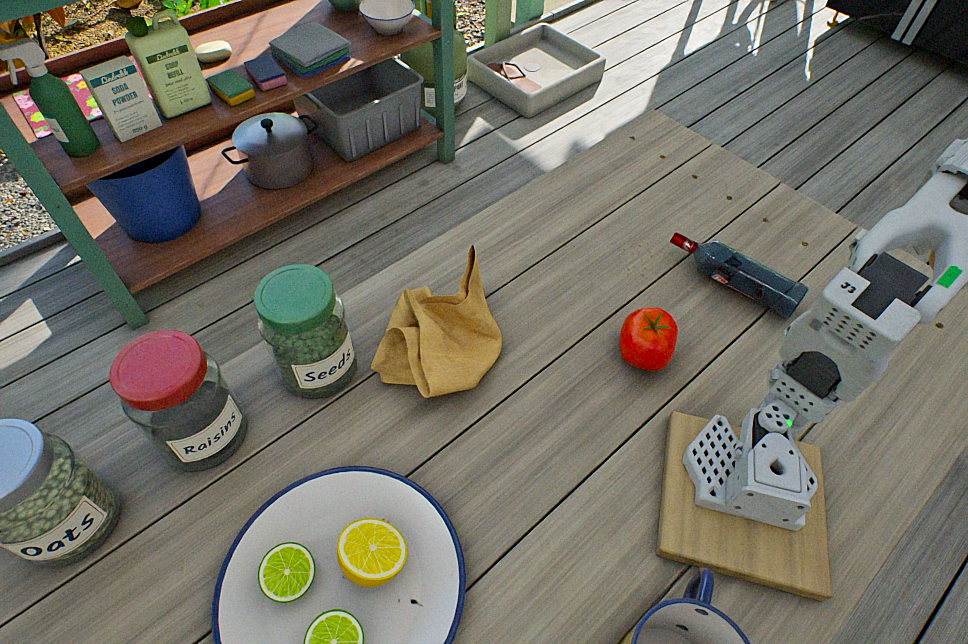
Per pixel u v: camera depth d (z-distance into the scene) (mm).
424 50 2025
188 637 483
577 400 621
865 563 532
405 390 622
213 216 1711
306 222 1891
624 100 2336
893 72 2503
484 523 542
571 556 528
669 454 570
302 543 525
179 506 548
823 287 723
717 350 663
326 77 1557
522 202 797
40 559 490
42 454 444
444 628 478
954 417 622
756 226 782
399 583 508
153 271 1583
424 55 2027
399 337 602
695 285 719
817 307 399
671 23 2699
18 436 451
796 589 505
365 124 1805
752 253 753
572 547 532
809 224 787
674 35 2638
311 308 530
